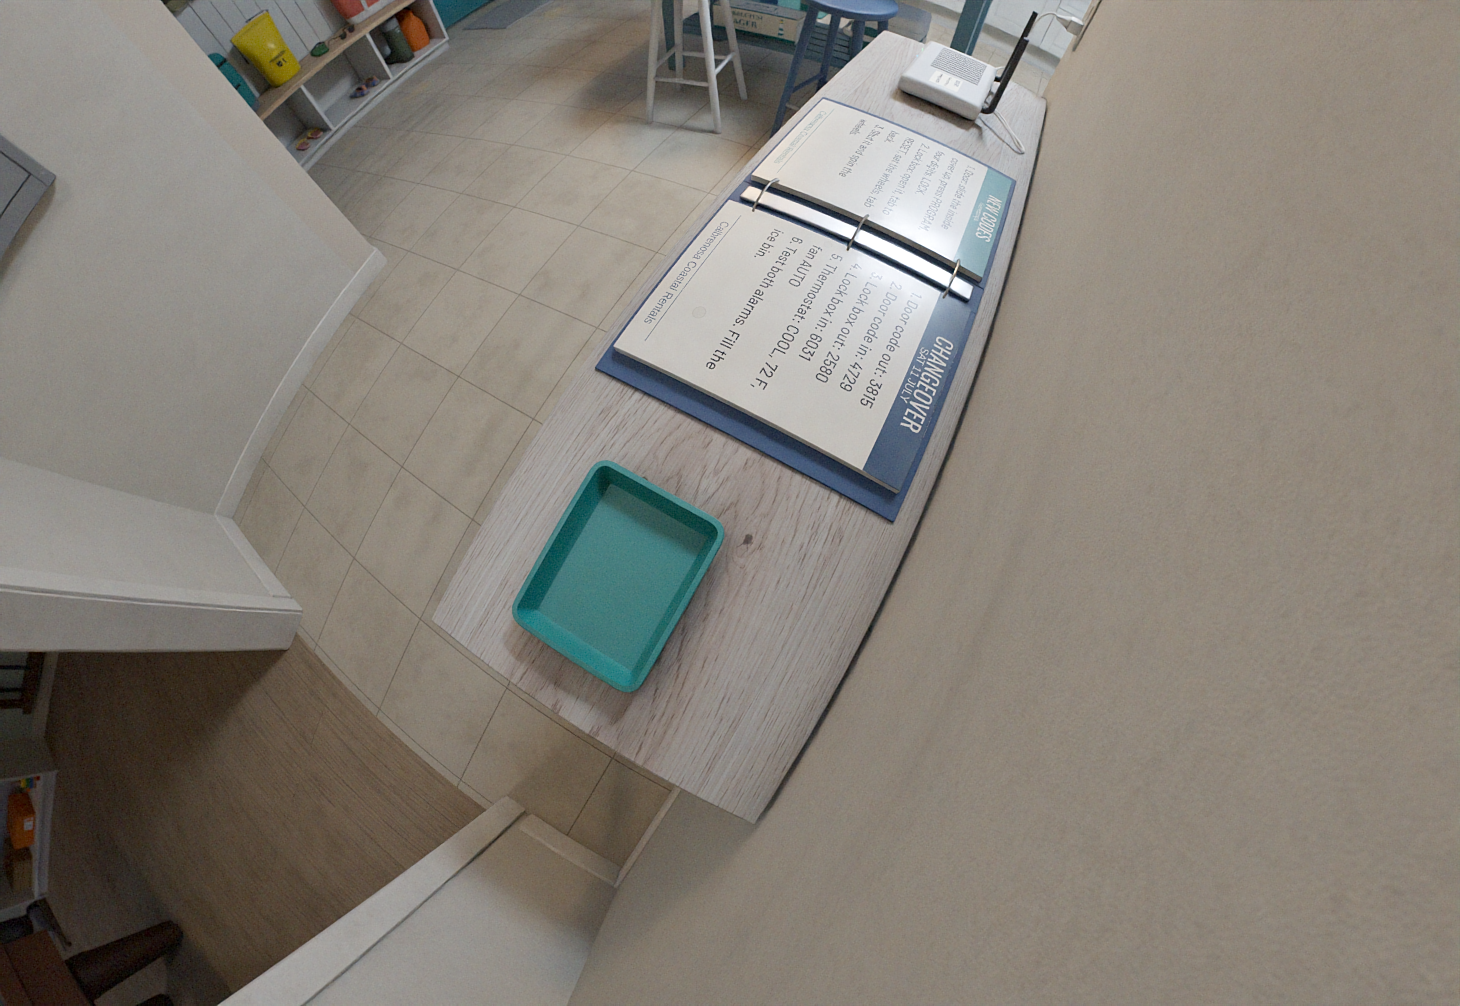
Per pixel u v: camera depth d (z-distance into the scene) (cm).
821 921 16.2
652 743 34.4
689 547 37.6
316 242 111.3
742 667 35.8
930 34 184.5
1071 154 34.8
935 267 43.4
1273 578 6.3
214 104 55.5
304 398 131.3
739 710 35.0
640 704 35.2
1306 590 5.3
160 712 101.8
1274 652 5.6
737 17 138.8
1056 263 30.6
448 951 47.7
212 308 86.7
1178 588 9.4
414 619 113.9
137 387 71.8
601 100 163.3
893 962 10.7
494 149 157.5
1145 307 15.9
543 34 186.9
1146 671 9.3
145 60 34.0
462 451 124.9
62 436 52.8
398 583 116.2
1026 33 42.6
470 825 82.4
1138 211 18.3
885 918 12.8
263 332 108.5
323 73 154.4
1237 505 8.2
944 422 40.2
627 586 36.9
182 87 45.6
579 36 183.2
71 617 40.3
